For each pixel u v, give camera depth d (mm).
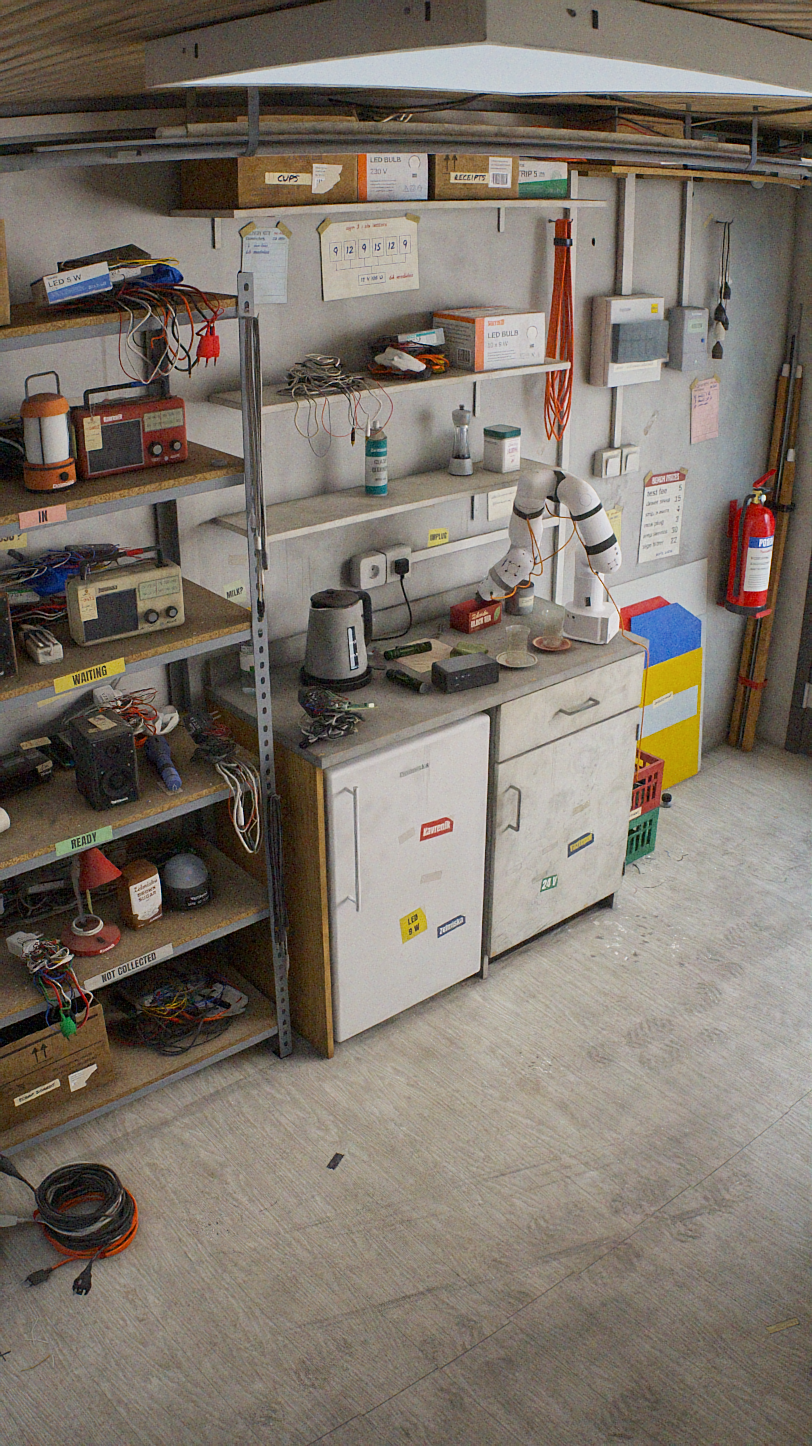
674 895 3768
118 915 2829
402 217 2905
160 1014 2917
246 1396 2166
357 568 3182
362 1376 2218
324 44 1034
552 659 3184
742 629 4514
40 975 2596
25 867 2414
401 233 2922
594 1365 2230
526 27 899
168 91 2245
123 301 2298
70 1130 2841
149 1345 2271
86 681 2361
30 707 2744
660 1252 2499
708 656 4425
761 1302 2350
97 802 2546
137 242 2499
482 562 3512
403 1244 2542
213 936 2809
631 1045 3137
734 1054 3089
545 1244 2535
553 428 3431
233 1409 2135
